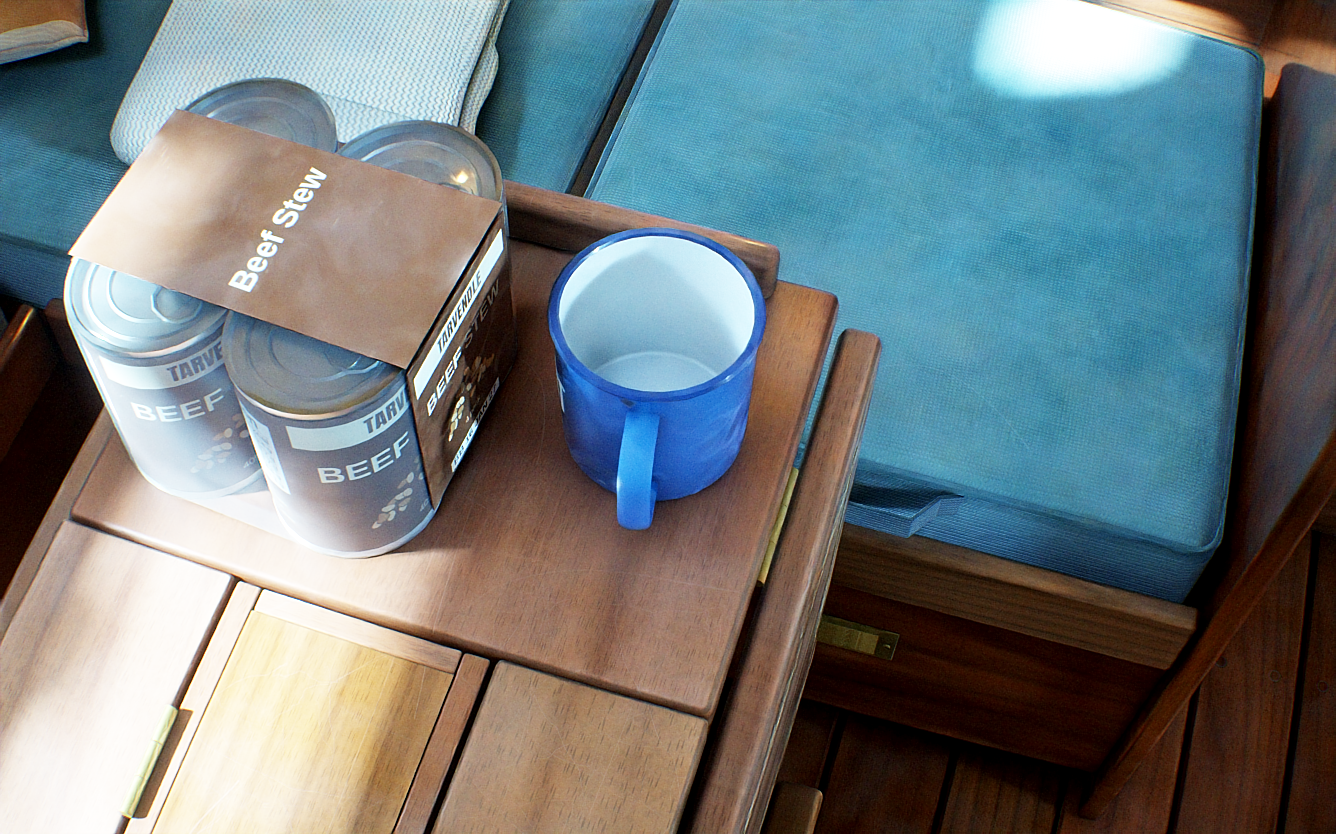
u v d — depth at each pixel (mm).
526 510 709
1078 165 1240
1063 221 1207
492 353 707
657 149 1237
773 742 756
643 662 670
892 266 1182
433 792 635
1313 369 951
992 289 1170
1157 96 1286
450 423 681
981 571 1101
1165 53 1316
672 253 695
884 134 1255
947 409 1108
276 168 664
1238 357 1148
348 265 636
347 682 660
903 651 1266
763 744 677
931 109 1270
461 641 674
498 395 742
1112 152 1247
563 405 691
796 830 1010
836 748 1433
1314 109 1113
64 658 660
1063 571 1123
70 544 692
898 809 1399
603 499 713
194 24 1234
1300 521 938
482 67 1239
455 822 628
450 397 670
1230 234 1205
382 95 1179
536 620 679
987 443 1094
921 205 1216
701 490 717
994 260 1186
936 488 1084
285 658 665
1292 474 941
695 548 700
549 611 682
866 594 1209
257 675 660
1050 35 1320
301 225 647
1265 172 1267
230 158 667
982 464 1085
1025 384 1122
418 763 641
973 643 1223
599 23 1311
